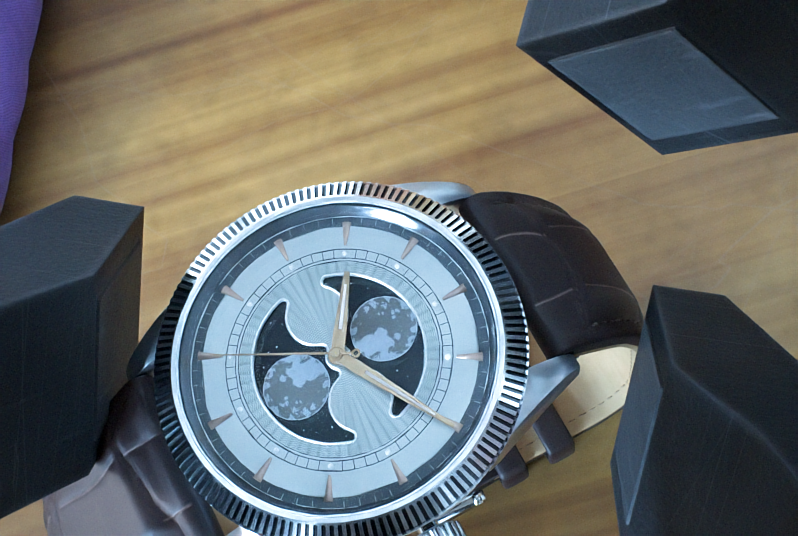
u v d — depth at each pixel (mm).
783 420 119
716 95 125
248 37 215
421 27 211
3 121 206
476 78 206
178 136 210
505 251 140
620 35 120
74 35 221
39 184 211
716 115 129
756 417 119
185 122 211
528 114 202
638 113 134
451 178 200
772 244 188
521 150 200
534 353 180
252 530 129
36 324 124
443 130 203
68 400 132
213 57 215
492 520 179
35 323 124
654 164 195
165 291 200
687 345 132
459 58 208
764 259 187
